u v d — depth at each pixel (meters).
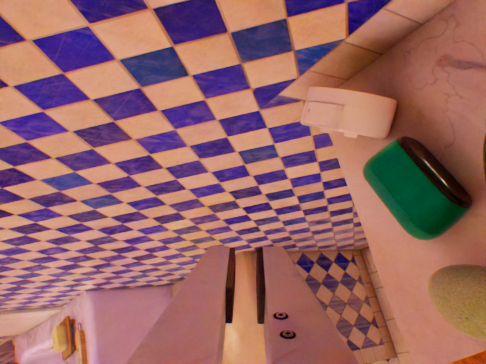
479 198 0.389
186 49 0.424
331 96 0.420
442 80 0.426
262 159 0.689
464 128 0.405
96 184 0.674
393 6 0.417
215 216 0.910
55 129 0.515
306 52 0.460
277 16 0.404
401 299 0.440
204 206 0.843
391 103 0.428
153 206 0.798
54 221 0.784
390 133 0.467
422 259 0.426
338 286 1.380
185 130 0.566
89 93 0.463
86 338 1.332
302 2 0.393
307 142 0.660
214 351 0.102
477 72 0.400
